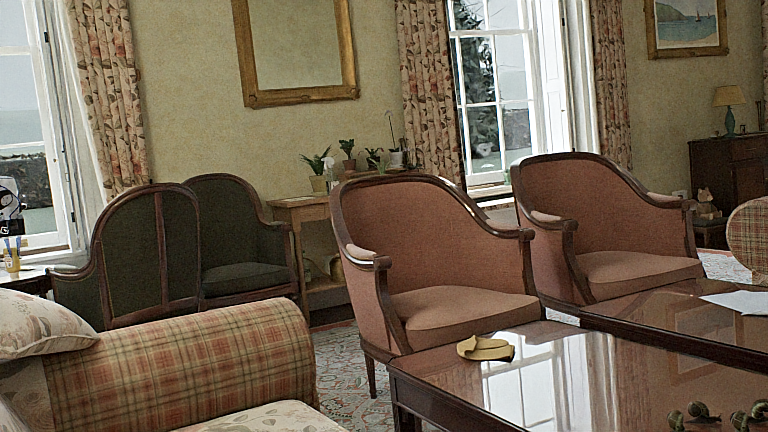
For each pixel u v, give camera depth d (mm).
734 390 1575
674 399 1562
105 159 4027
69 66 4072
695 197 6280
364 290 2652
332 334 4101
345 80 4808
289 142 4684
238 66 4513
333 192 2954
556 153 3575
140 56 4251
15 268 3430
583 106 5748
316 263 4806
